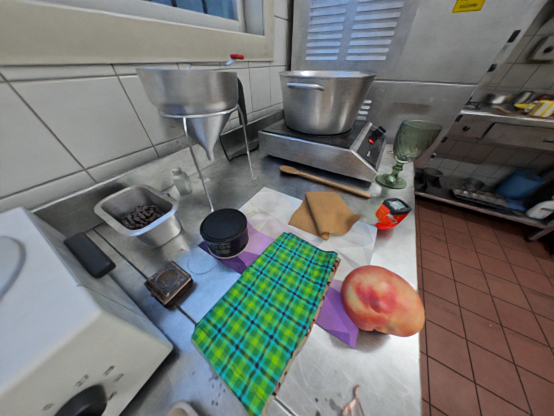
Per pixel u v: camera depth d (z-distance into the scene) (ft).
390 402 0.610
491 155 5.380
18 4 0.773
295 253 1.004
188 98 0.878
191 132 1.105
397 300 0.620
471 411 2.461
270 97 2.631
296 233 1.187
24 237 0.621
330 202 1.349
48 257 0.558
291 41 2.589
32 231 0.642
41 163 0.993
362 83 1.463
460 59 1.815
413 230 1.220
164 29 1.243
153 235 1.028
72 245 0.731
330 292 0.888
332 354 0.709
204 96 0.898
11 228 0.653
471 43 1.725
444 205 5.911
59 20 0.874
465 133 4.103
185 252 1.082
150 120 1.384
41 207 0.996
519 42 4.059
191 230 1.220
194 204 1.438
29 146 0.939
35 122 0.929
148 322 0.703
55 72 0.929
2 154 0.879
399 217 1.204
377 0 1.864
